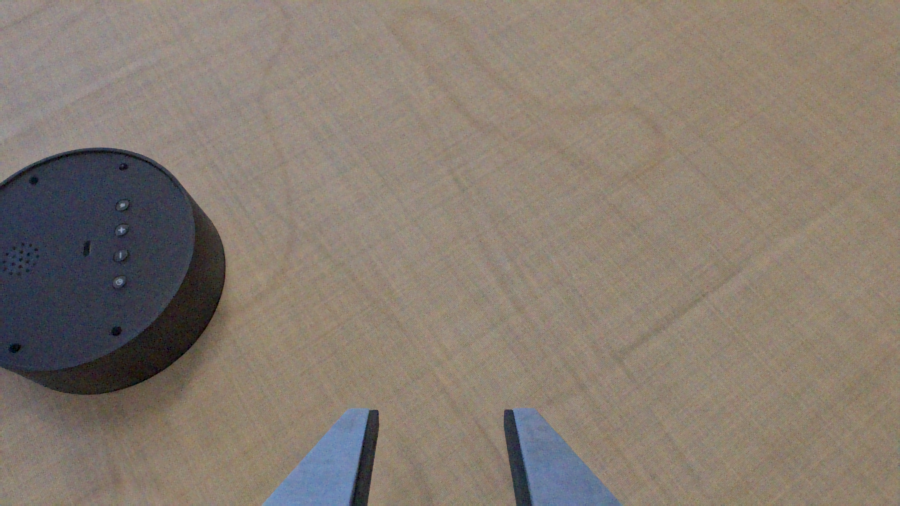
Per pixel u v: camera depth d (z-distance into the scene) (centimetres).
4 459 31.6
